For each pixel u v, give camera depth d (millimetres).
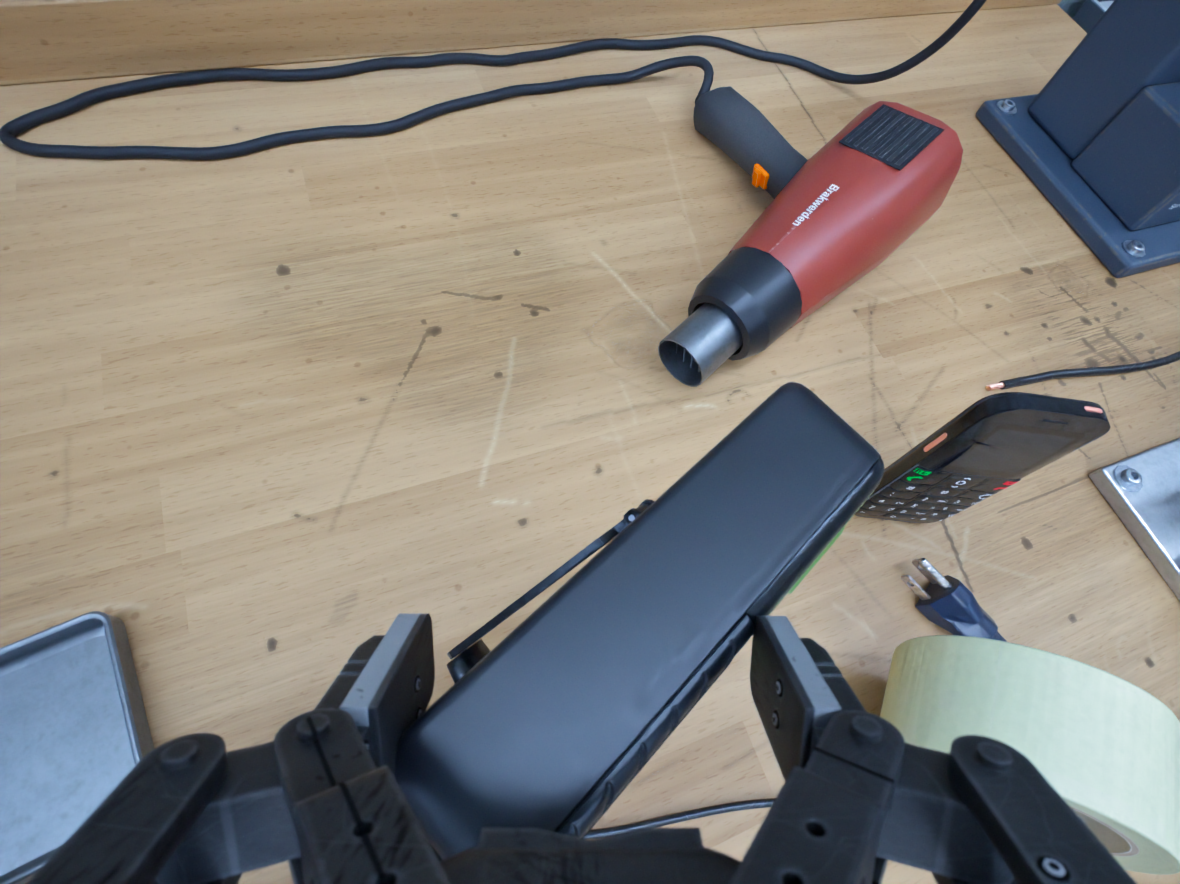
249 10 423
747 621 145
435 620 302
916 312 443
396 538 317
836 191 376
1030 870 81
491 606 309
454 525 324
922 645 267
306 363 353
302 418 338
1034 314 460
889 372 414
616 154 470
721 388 388
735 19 560
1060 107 522
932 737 238
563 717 128
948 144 397
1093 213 500
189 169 403
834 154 394
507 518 330
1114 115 488
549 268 411
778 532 157
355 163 427
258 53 447
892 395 406
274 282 374
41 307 344
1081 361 446
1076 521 383
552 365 377
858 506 168
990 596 352
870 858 83
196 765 95
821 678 121
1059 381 434
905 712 256
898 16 624
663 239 438
